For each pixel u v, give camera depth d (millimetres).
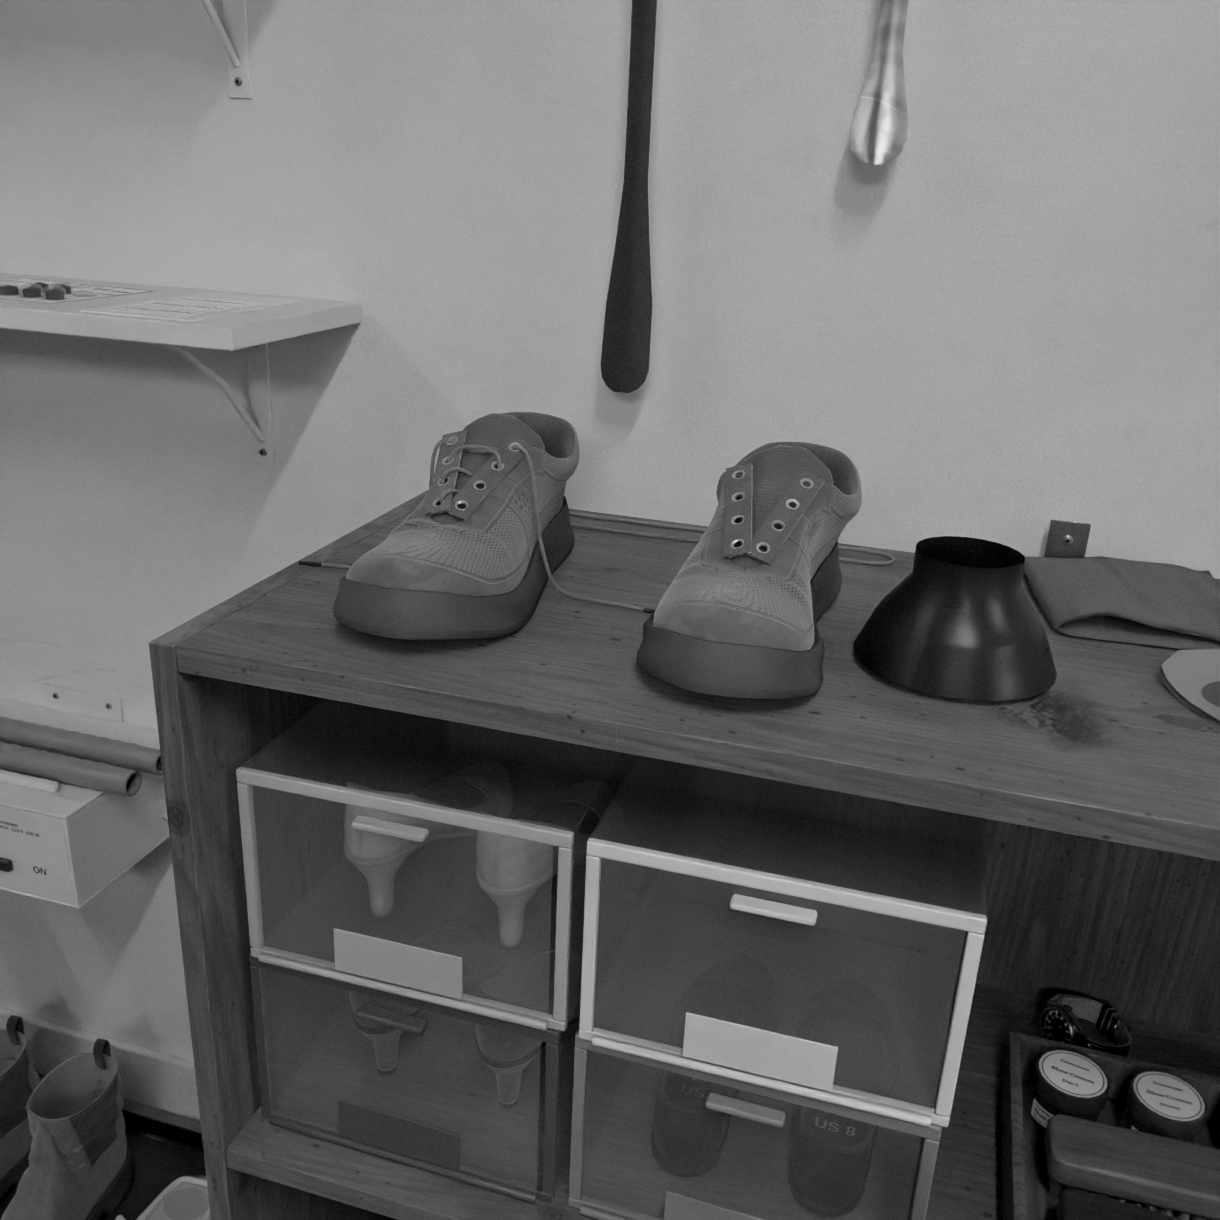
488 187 970
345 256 1028
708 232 930
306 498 1123
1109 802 576
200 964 790
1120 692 702
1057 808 577
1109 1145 823
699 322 956
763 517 723
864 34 851
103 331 892
